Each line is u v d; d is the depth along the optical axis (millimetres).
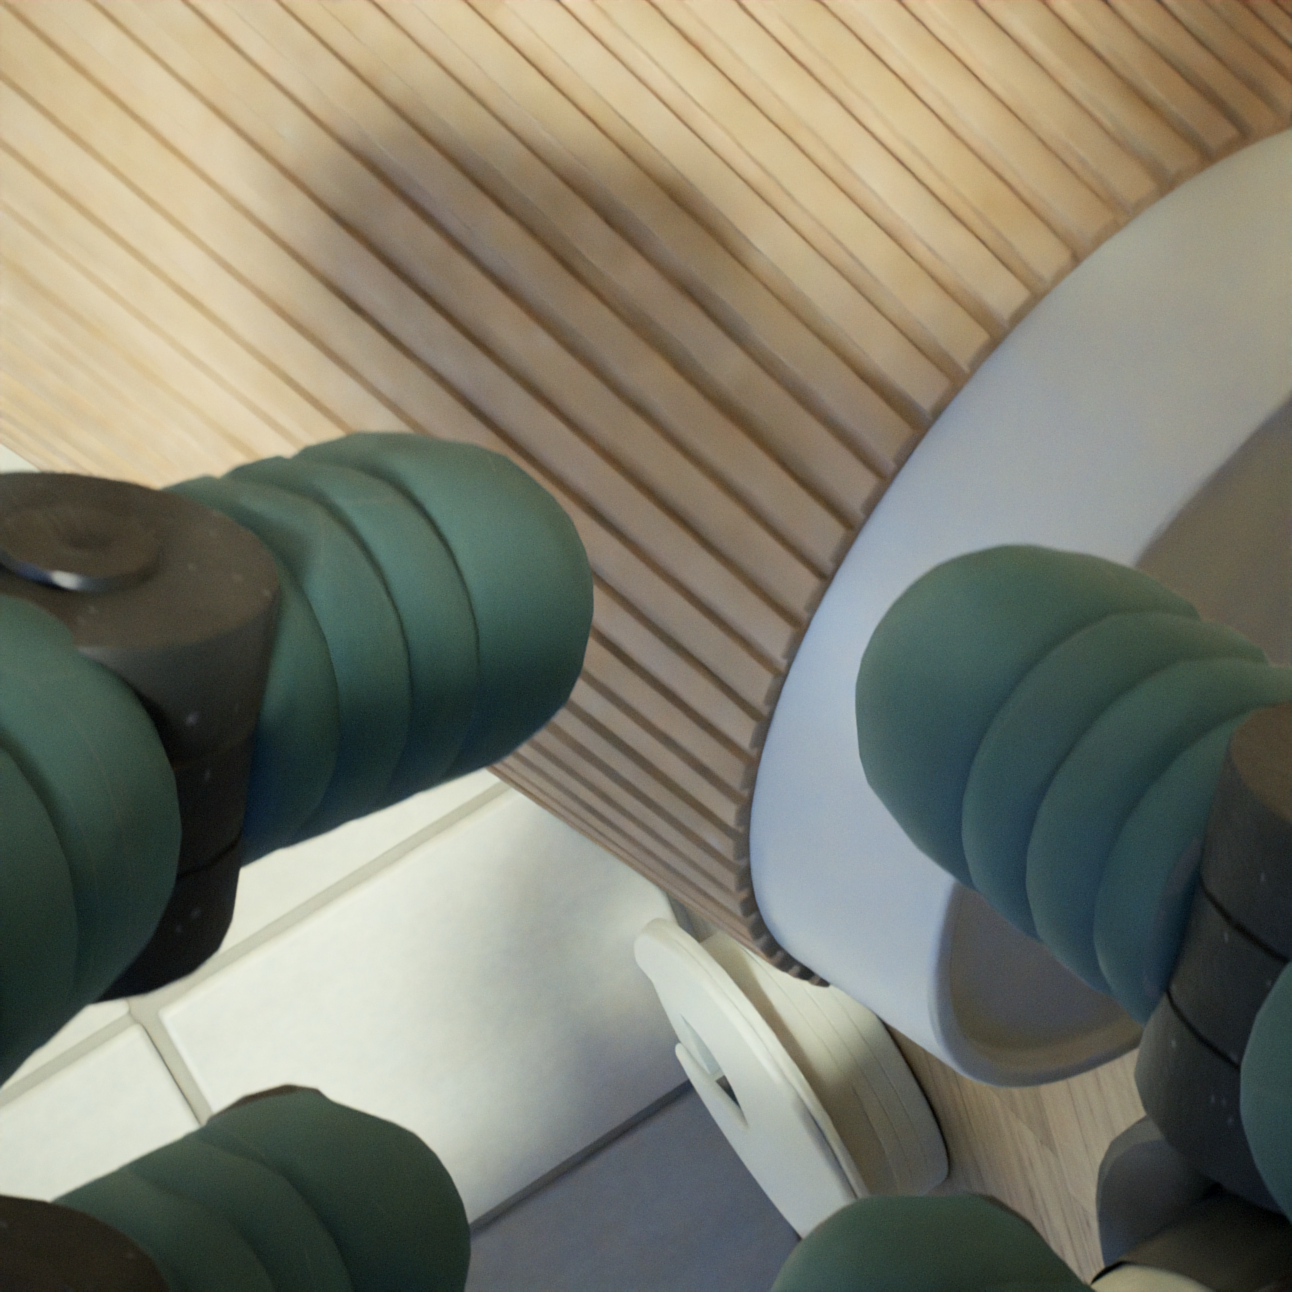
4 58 239
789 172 208
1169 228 204
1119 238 204
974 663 140
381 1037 618
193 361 235
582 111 215
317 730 130
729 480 209
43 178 239
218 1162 154
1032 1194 525
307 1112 160
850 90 211
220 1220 150
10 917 109
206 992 589
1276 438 204
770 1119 557
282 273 226
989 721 139
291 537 132
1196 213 205
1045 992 233
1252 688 135
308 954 597
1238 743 129
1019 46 212
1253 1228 348
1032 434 200
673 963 560
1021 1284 157
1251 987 126
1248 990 126
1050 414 200
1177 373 199
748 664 209
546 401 215
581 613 143
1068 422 200
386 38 220
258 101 225
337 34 223
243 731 126
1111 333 201
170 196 232
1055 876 135
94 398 246
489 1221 664
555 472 216
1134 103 208
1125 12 215
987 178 205
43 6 236
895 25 212
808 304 207
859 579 205
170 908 126
